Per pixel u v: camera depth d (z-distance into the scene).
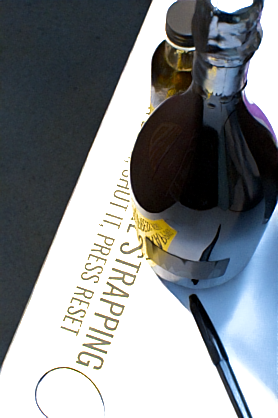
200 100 0.625
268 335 0.813
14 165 1.735
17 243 1.689
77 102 1.774
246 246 0.747
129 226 0.842
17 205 1.711
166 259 0.767
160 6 0.911
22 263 1.678
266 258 0.834
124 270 0.830
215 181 0.670
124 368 0.804
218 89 0.604
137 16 1.831
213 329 0.804
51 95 1.778
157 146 0.680
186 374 0.802
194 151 0.658
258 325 0.816
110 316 0.817
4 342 1.634
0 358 1.626
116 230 0.841
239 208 0.691
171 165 0.674
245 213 0.697
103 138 0.869
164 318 0.817
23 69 1.795
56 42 1.813
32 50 1.807
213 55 0.573
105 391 0.798
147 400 0.796
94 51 1.807
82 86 1.784
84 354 0.807
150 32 0.902
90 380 0.800
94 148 0.866
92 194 0.852
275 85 0.886
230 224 0.700
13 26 1.823
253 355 0.808
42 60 1.801
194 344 0.810
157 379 0.801
